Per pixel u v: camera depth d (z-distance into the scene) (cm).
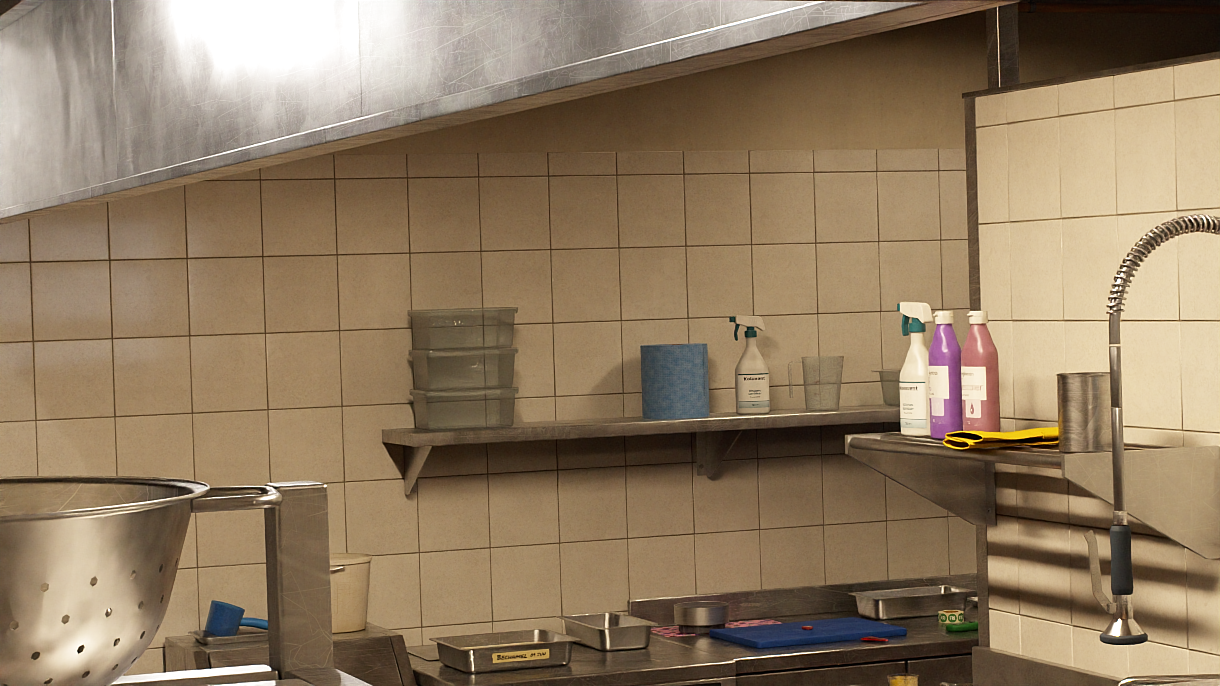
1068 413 475.4
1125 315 502.8
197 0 385.0
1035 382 534.7
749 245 748.0
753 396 727.8
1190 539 473.1
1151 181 492.9
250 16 355.8
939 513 771.3
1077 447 474.4
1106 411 474.1
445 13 277.4
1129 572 429.2
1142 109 494.9
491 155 719.2
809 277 754.9
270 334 697.0
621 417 732.6
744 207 747.2
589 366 730.4
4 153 559.4
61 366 676.9
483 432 689.4
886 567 765.0
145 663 685.7
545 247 725.2
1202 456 473.9
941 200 770.4
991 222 548.9
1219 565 477.0
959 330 773.1
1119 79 501.8
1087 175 513.6
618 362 733.5
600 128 730.8
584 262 729.5
